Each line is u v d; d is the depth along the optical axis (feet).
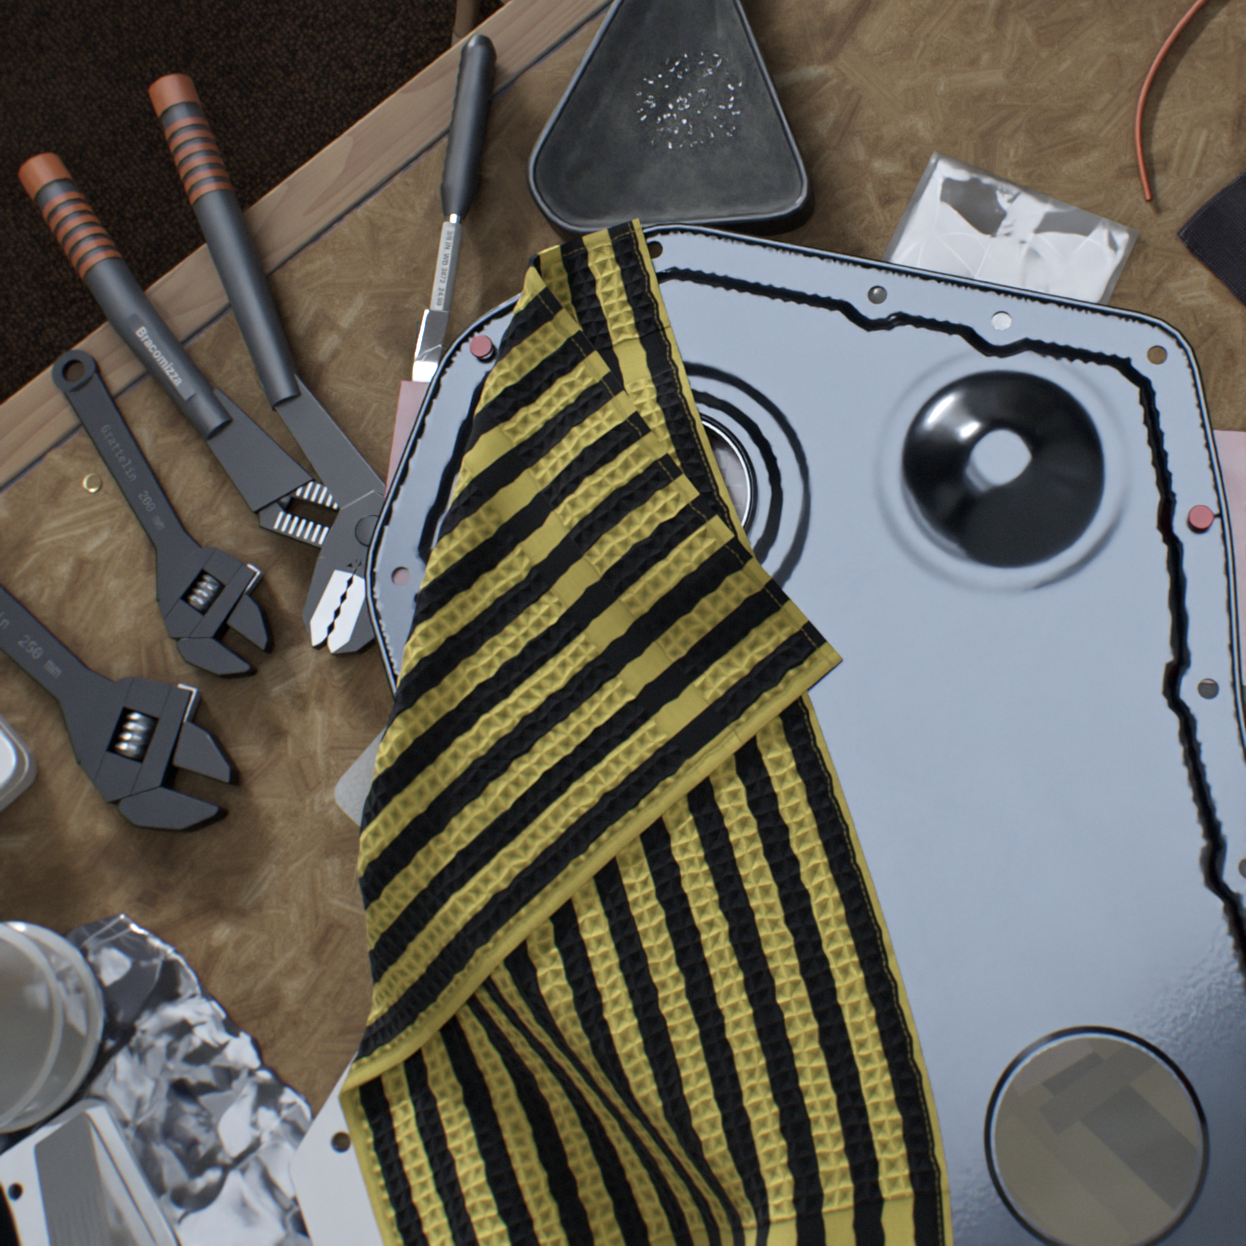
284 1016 3.255
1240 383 3.326
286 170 6.919
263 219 3.617
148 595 3.464
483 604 3.079
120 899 3.336
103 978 3.304
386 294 3.551
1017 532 2.997
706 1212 2.986
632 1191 3.077
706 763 2.983
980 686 2.979
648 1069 2.919
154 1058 3.262
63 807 3.387
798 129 3.534
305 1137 3.187
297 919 3.292
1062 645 2.979
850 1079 2.858
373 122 3.639
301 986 3.264
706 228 3.212
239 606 3.398
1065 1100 2.762
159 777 3.328
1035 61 3.512
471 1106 3.127
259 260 3.554
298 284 3.576
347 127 6.932
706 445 3.068
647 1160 3.043
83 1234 3.071
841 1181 2.826
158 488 3.483
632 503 3.046
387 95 6.944
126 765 3.342
